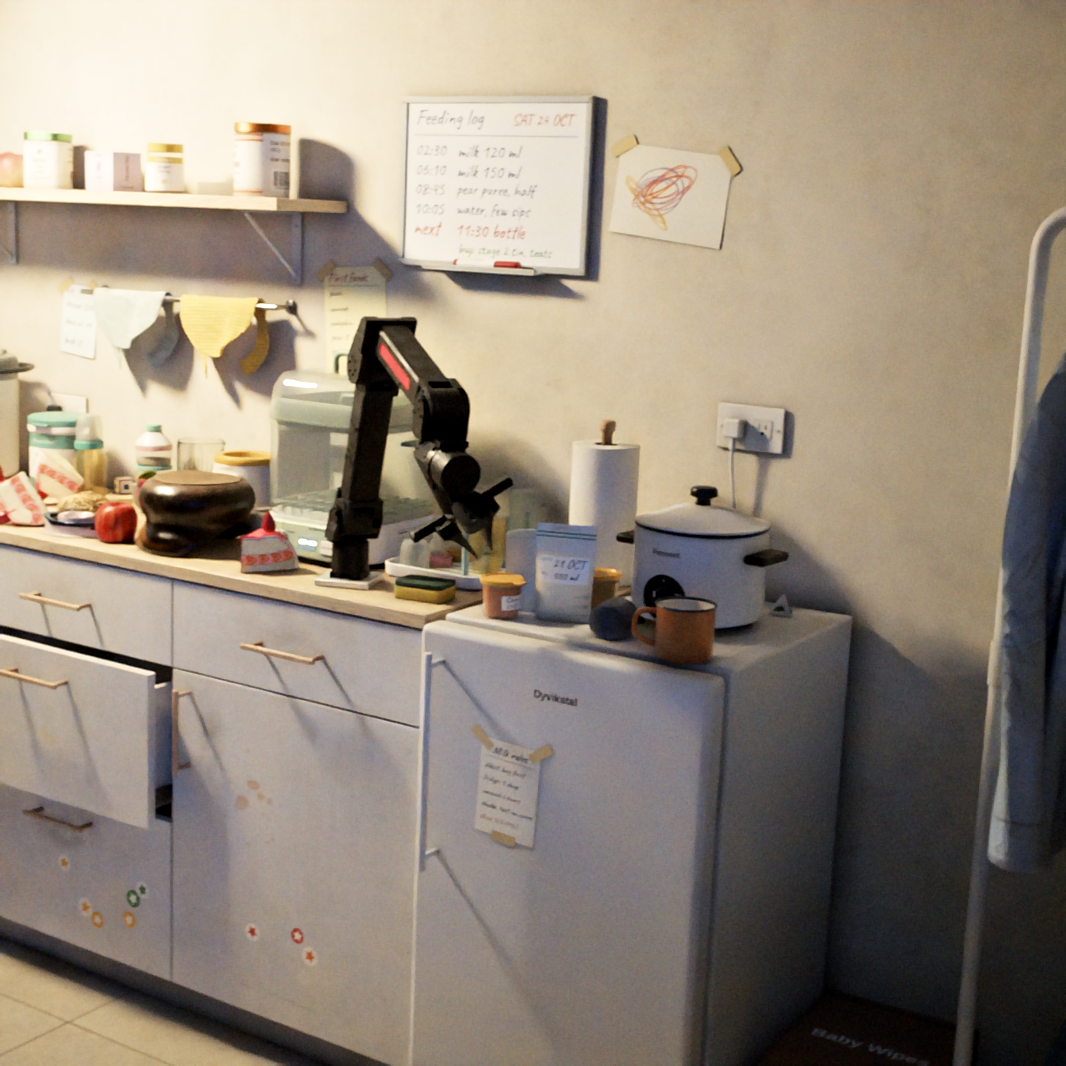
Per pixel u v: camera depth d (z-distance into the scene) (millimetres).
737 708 2334
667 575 2487
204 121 3293
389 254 3089
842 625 2630
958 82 2476
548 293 2912
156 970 2996
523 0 2862
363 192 3103
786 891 2581
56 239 3565
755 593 2515
